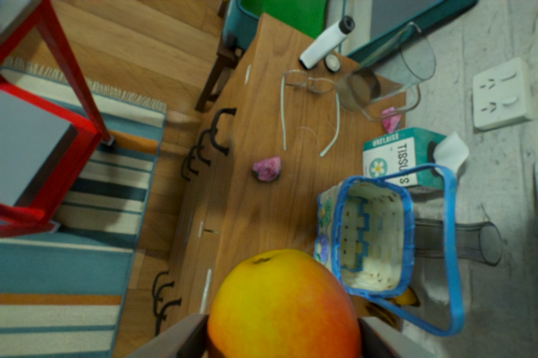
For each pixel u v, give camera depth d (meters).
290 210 0.479
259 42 0.505
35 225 0.738
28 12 0.342
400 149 0.493
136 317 1.035
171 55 1.259
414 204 0.607
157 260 1.099
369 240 0.497
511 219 0.439
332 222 0.393
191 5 1.344
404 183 0.478
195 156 1.053
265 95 0.493
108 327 0.986
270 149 0.480
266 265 0.095
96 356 0.957
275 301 0.083
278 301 0.083
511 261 0.427
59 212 0.973
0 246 0.889
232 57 0.837
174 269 0.846
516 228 0.431
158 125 1.176
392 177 0.398
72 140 0.831
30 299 0.902
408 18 0.643
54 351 0.909
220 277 0.406
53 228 0.887
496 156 0.481
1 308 0.867
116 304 1.008
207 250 0.508
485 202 0.479
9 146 0.694
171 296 0.772
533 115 0.445
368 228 0.505
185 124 1.238
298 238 0.477
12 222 0.762
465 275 0.482
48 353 0.902
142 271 1.069
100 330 0.974
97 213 1.025
